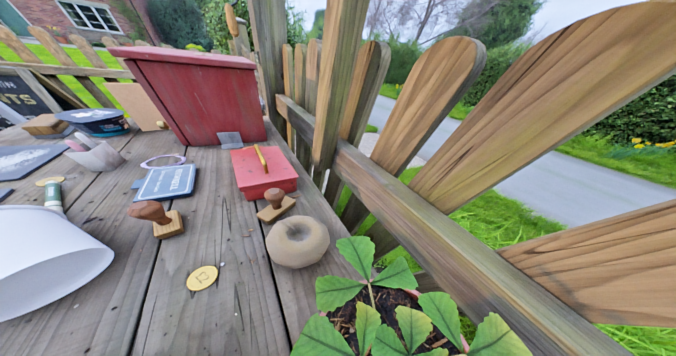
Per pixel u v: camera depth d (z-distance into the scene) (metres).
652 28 0.085
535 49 0.117
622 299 0.114
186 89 0.320
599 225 0.114
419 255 0.219
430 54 0.177
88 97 2.515
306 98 0.509
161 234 0.206
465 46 0.150
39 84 0.982
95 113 0.390
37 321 0.145
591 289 0.125
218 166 0.358
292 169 0.297
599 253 0.117
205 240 0.221
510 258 0.164
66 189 0.264
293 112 0.538
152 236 0.217
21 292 0.137
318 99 0.278
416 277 0.292
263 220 0.244
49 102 1.030
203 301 0.169
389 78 7.570
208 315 0.160
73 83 2.973
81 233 0.171
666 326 0.103
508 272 0.154
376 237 0.373
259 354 0.143
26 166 0.288
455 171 0.187
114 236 0.212
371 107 0.294
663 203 0.099
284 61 0.595
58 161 0.315
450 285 0.189
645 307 0.107
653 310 0.105
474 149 0.165
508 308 0.143
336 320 0.106
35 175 0.280
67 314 0.150
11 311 0.138
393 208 0.238
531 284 0.147
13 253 0.129
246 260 0.206
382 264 0.910
